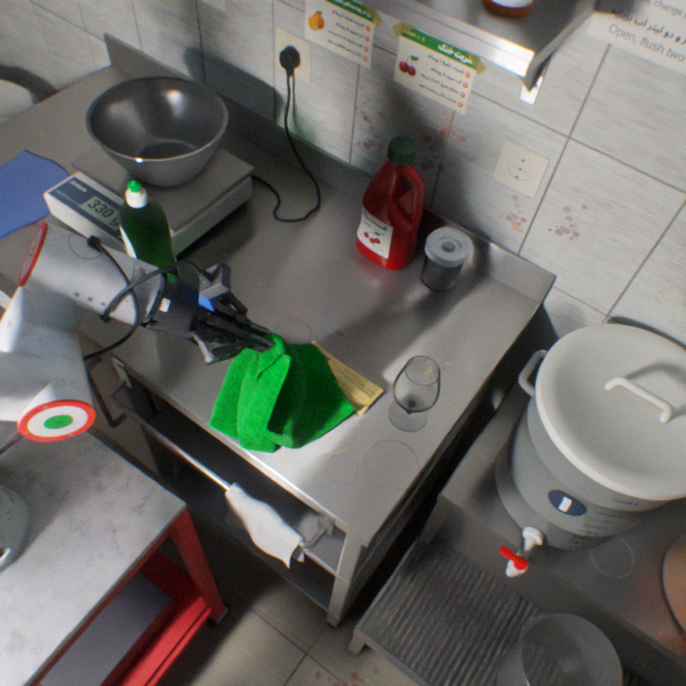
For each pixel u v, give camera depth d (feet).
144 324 2.581
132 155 4.149
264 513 3.410
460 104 3.547
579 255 3.762
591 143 3.251
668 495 3.156
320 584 5.250
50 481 3.252
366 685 5.326
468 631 4.835
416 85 3.635
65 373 2.342
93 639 4.395
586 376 3.538
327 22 3.709
